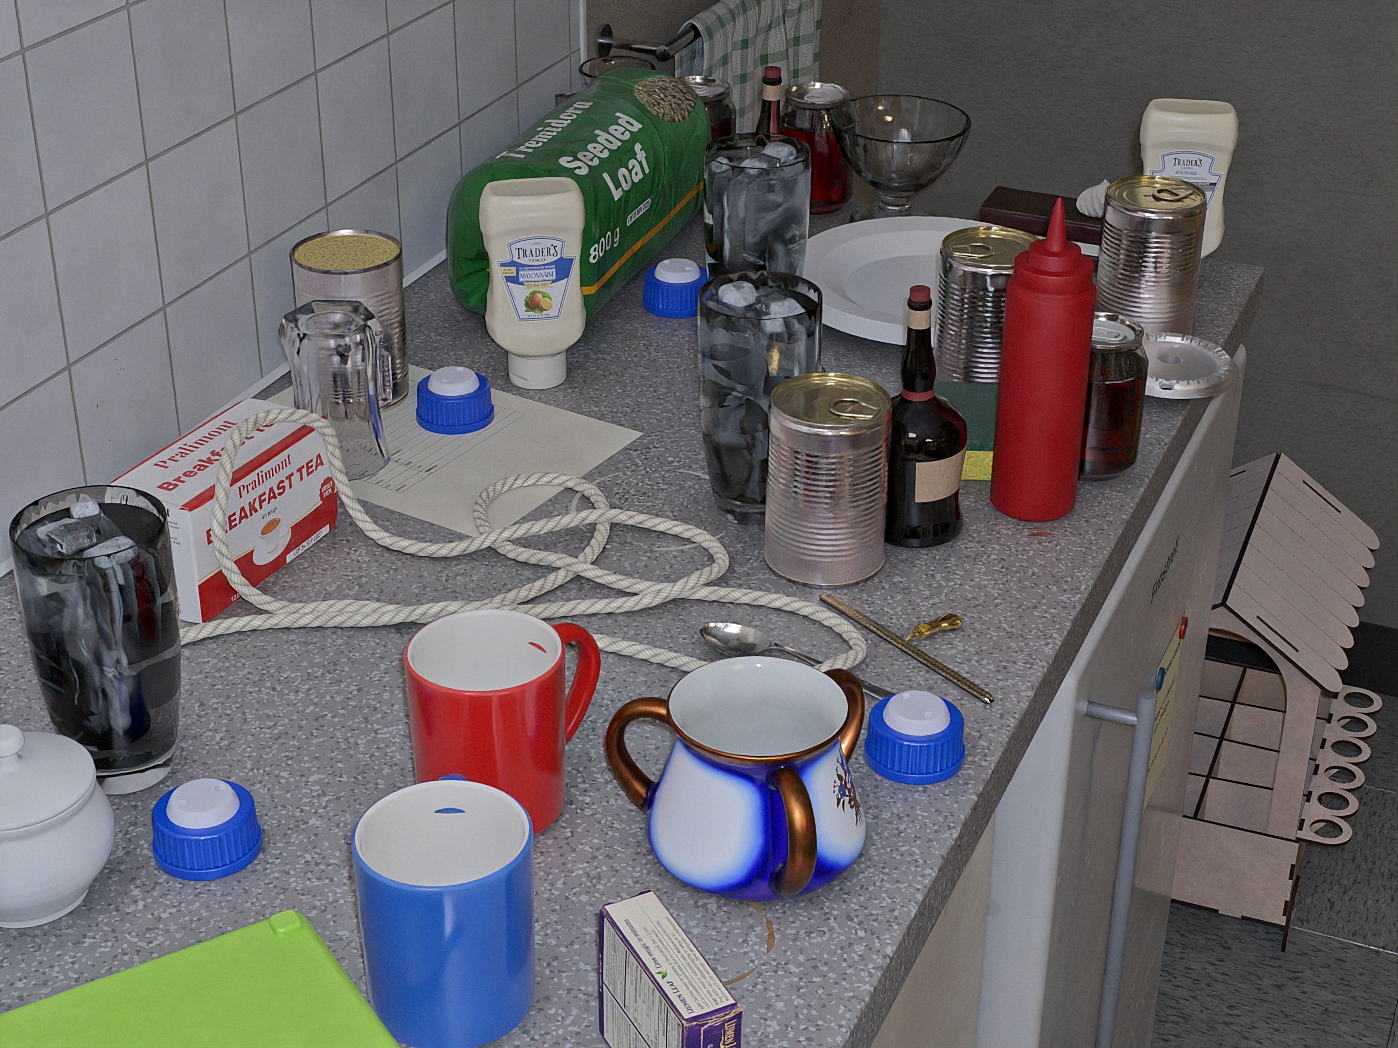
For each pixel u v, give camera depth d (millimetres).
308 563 1366
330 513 1394
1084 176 2724
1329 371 2712
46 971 1035
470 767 1091
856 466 1307
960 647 1288
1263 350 2734
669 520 1400
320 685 1247
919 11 2712
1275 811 2325
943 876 1123
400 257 1518
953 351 1546
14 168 1289
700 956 939
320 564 1365
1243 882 2375
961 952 1409
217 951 764
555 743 1111
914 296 1328
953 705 1189
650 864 1109
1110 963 1498
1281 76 2573
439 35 1717
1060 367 1363
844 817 1086
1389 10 2492
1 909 1039
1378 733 2800
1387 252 2617
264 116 1517
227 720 1216
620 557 1375
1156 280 1622
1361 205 2604
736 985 1031
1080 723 1412
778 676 1119
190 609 1298
